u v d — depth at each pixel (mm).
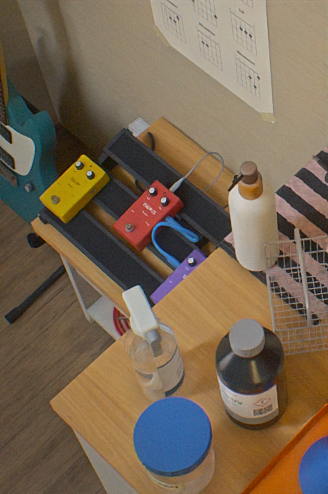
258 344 1349
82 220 2058
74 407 1532
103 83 2372
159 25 1957
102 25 2157
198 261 1952
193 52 1927
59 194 2047
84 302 2405
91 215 2107
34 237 2425
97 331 2476
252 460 1489
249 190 1483
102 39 2206
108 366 1566
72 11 2225
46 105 2722
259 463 1487
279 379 1414
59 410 1529
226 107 1983
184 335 1593
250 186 1479
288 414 1525
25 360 2437
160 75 2110
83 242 2037
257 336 1355
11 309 2507
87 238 2040
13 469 2299
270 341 1401
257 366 1379
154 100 2219
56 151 2753
